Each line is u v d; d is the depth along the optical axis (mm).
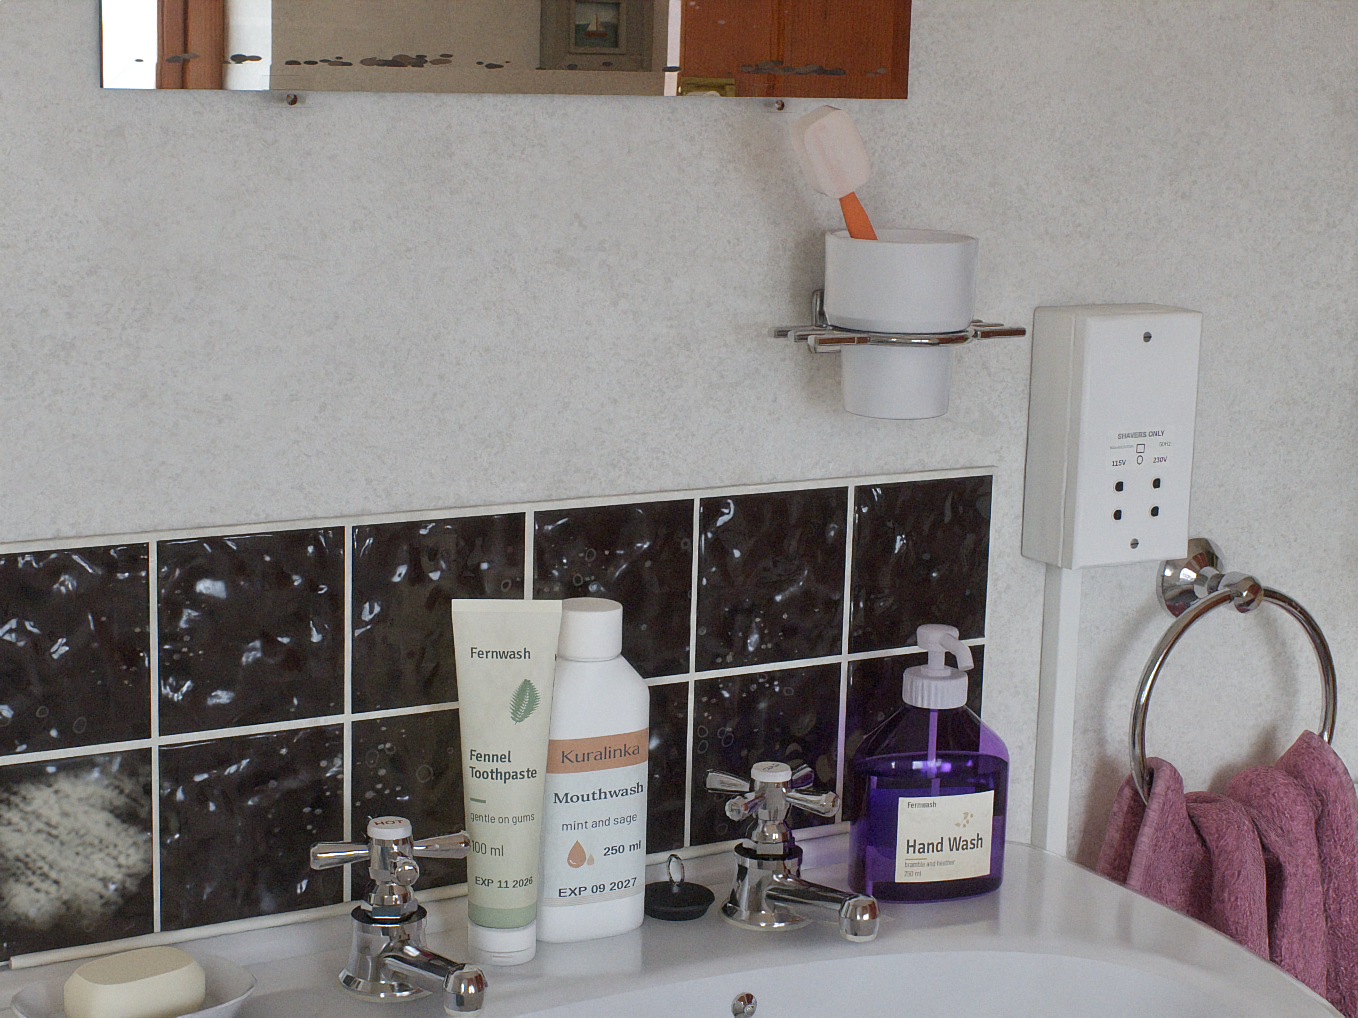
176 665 1203
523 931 1250
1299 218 1534
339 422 1233
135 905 1214
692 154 1308
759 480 1365
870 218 1373
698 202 1315
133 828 1206
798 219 1349
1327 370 1568
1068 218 1443
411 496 1260
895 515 1406
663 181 1302
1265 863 1517
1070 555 1428
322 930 1262
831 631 1397
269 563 1218
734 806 1287
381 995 1199
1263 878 1484
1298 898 1495
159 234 1170
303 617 1233
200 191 1176
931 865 1351
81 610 1174
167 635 1198
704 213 1318
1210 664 1561
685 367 1329
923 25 1368
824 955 1285
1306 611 1524
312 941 1257
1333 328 1565
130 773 1200
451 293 1252
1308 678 1607
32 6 1122
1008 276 1428
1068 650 1478
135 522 1188
